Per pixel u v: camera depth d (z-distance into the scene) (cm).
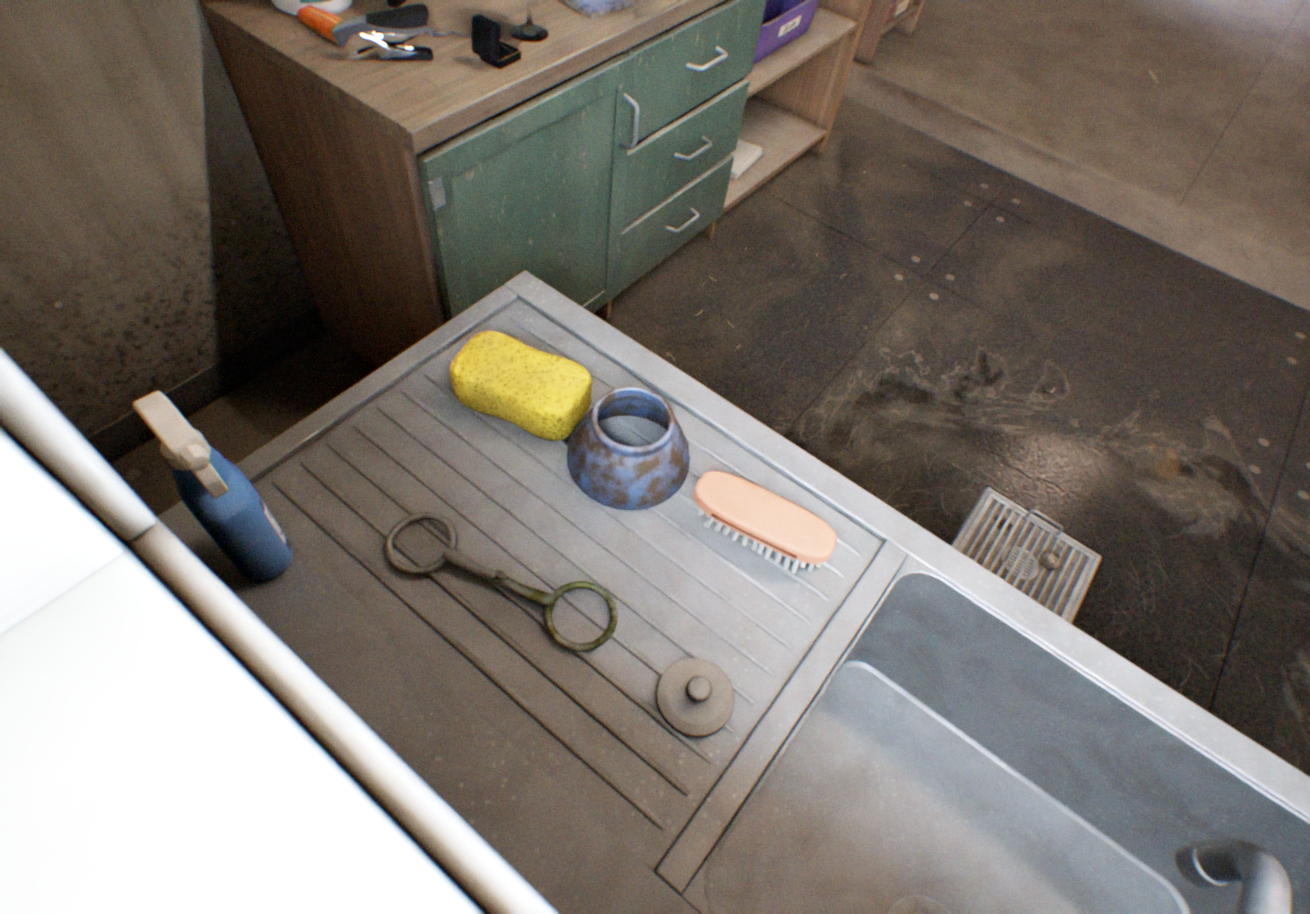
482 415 91.2
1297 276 279.7
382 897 17.2
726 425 93.4
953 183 293.4
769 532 79.8
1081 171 310.2
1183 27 408.5
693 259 249.6
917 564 84.3
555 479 87.3
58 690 19.1
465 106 130.4
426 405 91.8
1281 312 265.0
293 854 17.5
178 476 62.4
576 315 102.2
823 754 95.2
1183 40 398.4
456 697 70.4
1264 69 386.0
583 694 72.8
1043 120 333.0
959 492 203.0
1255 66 387.2
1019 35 383.1
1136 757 80.8
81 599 20.5
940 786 94.2
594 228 188.9
